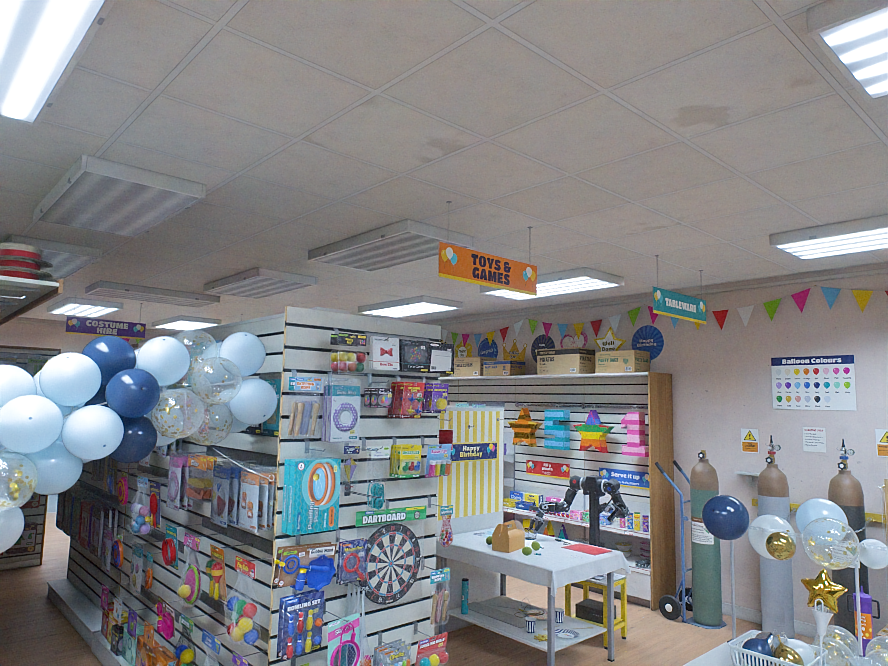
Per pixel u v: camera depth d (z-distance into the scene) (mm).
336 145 2847
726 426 5623
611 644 4424
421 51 2070
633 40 1983
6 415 2099
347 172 3181
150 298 6919
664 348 6135
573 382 6873
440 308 7205
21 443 2109
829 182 3180
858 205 3526
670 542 5813
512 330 7637
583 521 6268
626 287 6094
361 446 2928
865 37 1816
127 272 5868
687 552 5783
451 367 3174
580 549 4541
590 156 2912
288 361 2704
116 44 2066
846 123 2524
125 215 3762
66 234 4525
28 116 2447
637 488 6184
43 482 2245
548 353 6784
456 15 1874
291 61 2148
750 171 3055
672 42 1989
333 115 2548
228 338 2792
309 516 2607
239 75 2248
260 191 3500
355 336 2787
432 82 2269
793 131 2607
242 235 4451
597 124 2580
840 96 2309
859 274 4937
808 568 5038
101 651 4232
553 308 7170
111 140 2844
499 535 4576
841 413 4964
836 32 1795
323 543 2688
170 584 3849
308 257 4847
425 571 3135
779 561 4931
